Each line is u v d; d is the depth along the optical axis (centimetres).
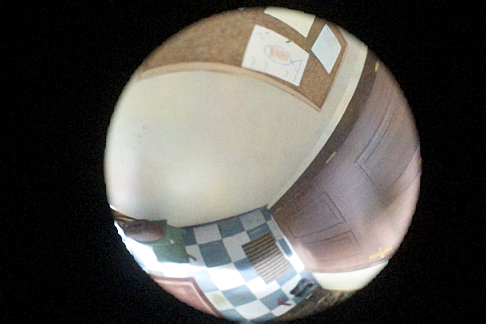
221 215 76.9
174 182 27.2
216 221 82.4
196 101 15.5
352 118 34.1
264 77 17.1
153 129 12.3
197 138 22.5
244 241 83.7
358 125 32.3
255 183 58.9
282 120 32.6
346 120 37.2
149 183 19.3
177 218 46.3
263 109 26.1
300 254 74.6
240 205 77.1
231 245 75.7
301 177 72.7
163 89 8.2
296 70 17.8
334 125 45.5
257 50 10.9
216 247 68.0
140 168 14.0
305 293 30.3
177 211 40.6
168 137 16.8
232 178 44.1
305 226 71.2
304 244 70.5
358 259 20.5
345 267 26.1
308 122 39.7
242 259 66.8
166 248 29.7
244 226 97.5
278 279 53.1
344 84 27.2
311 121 40.1
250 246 80.8
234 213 88.2
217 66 10.9
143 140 11.3
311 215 66.2
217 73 13.0
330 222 50.9
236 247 75.7
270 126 32.4
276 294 35.0
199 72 10.7
